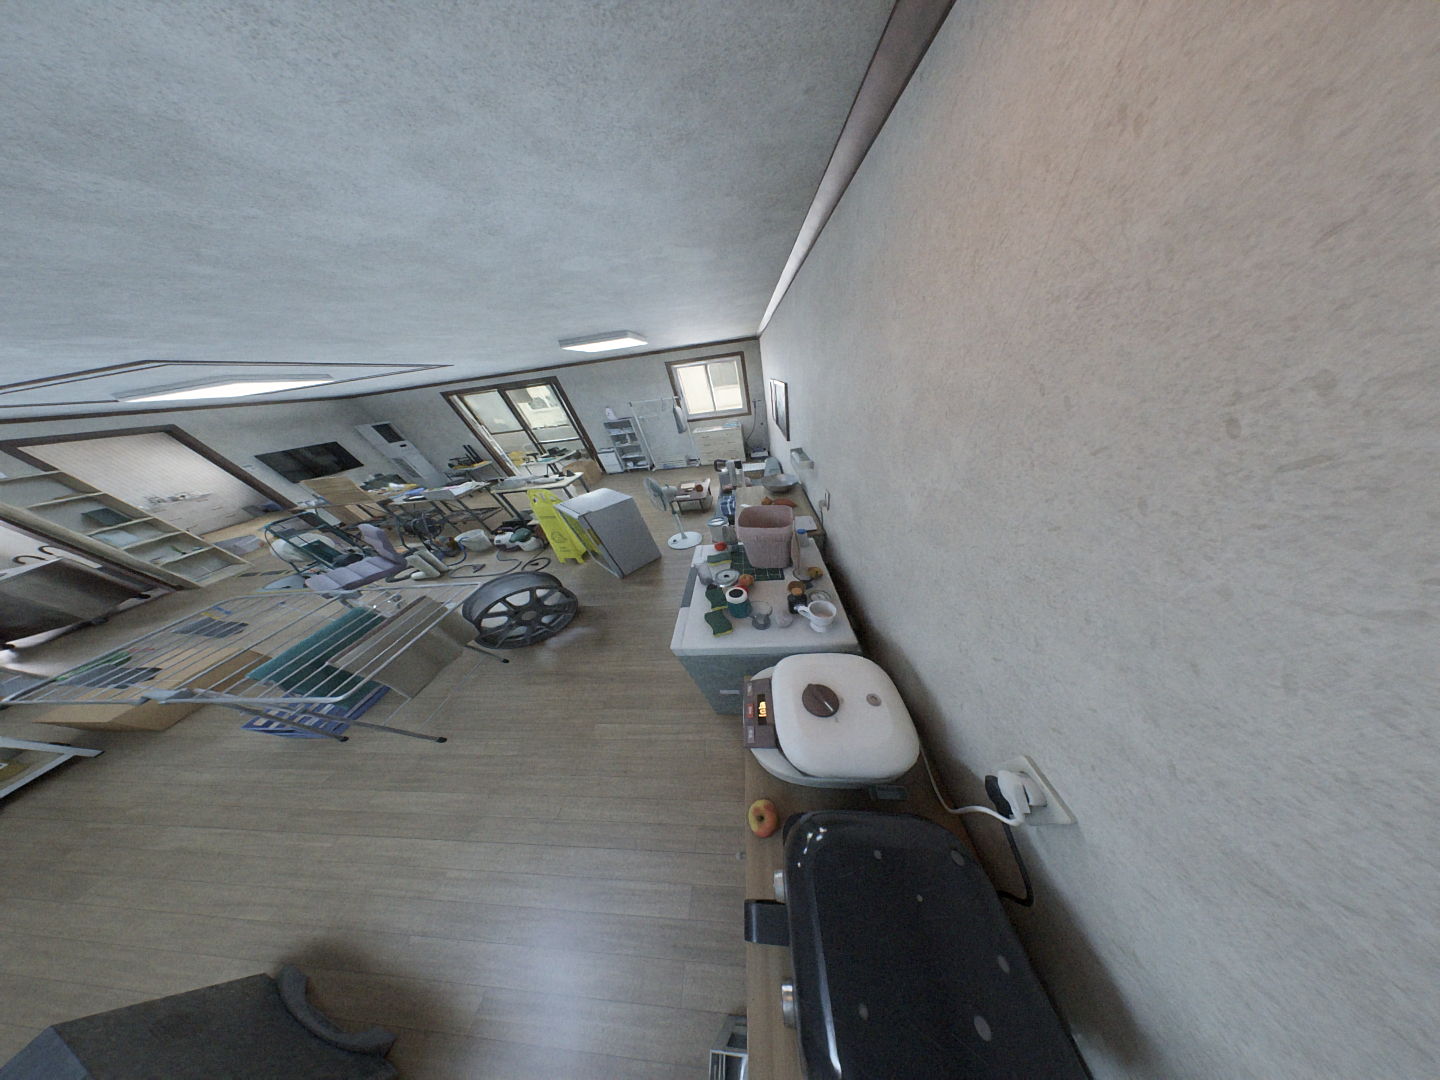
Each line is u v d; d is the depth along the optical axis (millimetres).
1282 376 170
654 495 2496
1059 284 278
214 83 366
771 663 970
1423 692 144
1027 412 327
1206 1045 246
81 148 422
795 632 914
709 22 372
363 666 1046
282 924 980
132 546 2984
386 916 968
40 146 412
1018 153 299
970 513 438
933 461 511
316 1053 716
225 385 2097
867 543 897
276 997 821
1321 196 152
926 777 623
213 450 3640
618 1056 721
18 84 342
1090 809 318
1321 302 156
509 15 339
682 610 1060
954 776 583
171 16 304
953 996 289
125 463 4808
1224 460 195
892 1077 260
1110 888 308
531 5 333
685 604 1086
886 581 791
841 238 777
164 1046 650
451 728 1511
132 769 1520
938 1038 273
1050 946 399
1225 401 191
